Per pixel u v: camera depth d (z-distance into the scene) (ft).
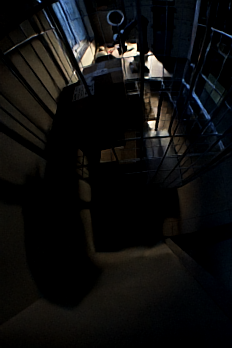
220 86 1.069
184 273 1.190
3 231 0.640
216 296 0.547
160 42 5.244
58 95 1.569
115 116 1.042
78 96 0.968
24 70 0.790
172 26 3.790
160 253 2.144
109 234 3.843
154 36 4.834
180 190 3.853
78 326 0.462
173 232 3.474
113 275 1.430
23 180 0.963
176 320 0.463
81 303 0.774
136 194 4.109
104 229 3.522
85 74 1.510
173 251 2.076
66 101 0.993
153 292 0.936
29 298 0.592
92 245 2.429
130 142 2.441
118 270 1.591
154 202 3.910
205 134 0.865
